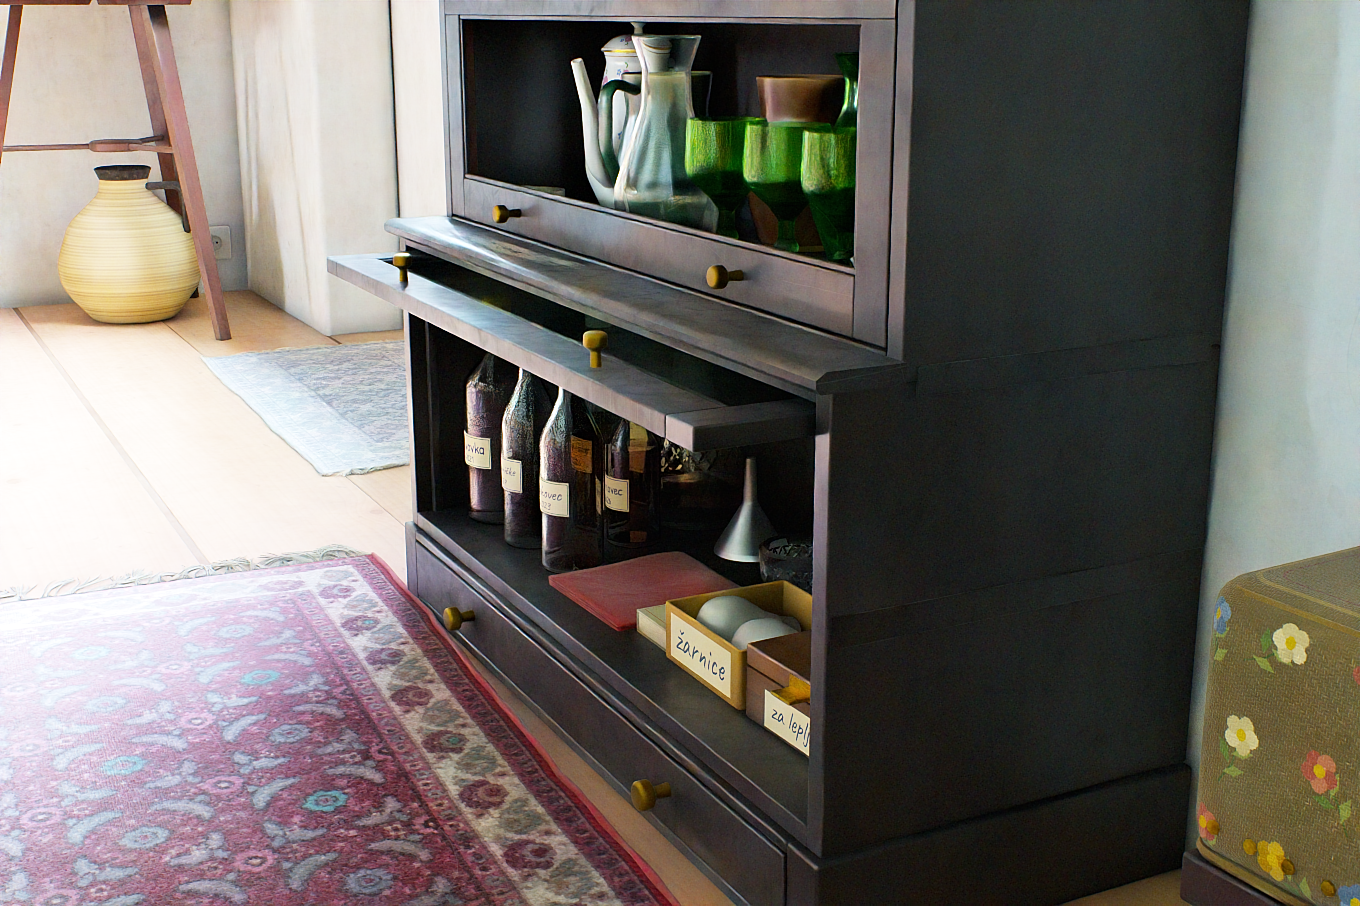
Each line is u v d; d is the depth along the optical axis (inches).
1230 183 48.64
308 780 59.78
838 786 47.05
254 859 54.23
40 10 152.22
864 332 46.15
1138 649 51.33
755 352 46.27
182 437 108.65
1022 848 50.55
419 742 62.67
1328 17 45.46
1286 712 33.27
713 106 75.57
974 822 49.58
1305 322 47.44
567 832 56.00
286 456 104.03
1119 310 47.79
